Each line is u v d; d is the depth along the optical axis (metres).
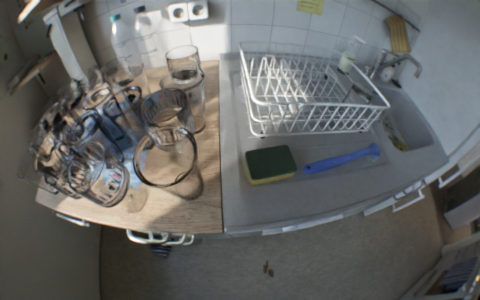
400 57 0.391
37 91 0.455
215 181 0.322
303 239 0.979
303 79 0.550
